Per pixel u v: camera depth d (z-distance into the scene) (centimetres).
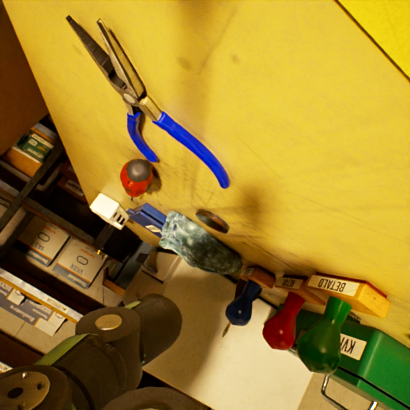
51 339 208.3
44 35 17.5
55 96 25.4
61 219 176.0
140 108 17.2
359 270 22.8
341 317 25.0
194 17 10.8
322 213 18.2
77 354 10.6
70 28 15.5
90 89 20.5
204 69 12.8
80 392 9.7
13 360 177.7
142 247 105.4
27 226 204.6
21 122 78.9
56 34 16.7
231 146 17.1
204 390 57.4
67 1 13.8
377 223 16.0
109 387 10.6
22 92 74.9
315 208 18.1
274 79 11.3
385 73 8.9
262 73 11.3
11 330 203.6
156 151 23.9
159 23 11.9
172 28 11.8
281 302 56.1
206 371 57.8
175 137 17.9
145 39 13.2
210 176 22.5
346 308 25.1
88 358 10.6
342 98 10.4
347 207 16.2
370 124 10.7
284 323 31.9
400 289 21.8
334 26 8.5
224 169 19.7
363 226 17.0
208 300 59.4
